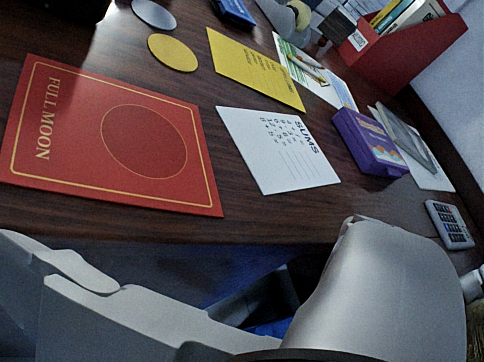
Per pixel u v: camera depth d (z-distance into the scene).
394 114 0.786
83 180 0.205
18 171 0.179
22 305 0.078
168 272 0.332
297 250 0.319
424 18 0.768
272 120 0.404
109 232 0.198
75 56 0.269
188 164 0.273
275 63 0.523
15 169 0.178
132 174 0.233
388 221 0.441
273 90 0.456
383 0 1.100
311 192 0.364
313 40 0.786
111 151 0.233
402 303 0.059
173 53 0.363
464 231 0.599
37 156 0.193
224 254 0.270
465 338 0.054
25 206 0.172
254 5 0.675
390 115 0.751
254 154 0.339
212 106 0.349
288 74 0.527
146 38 0.352
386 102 0.875
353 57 0.833
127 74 0.297
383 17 0.810
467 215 0.767
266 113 0.406
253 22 0.536
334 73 0.714
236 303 1.132
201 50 0.409
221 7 0.509
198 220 0.247
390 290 0.062
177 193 0.248
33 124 0.204
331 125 0.516
